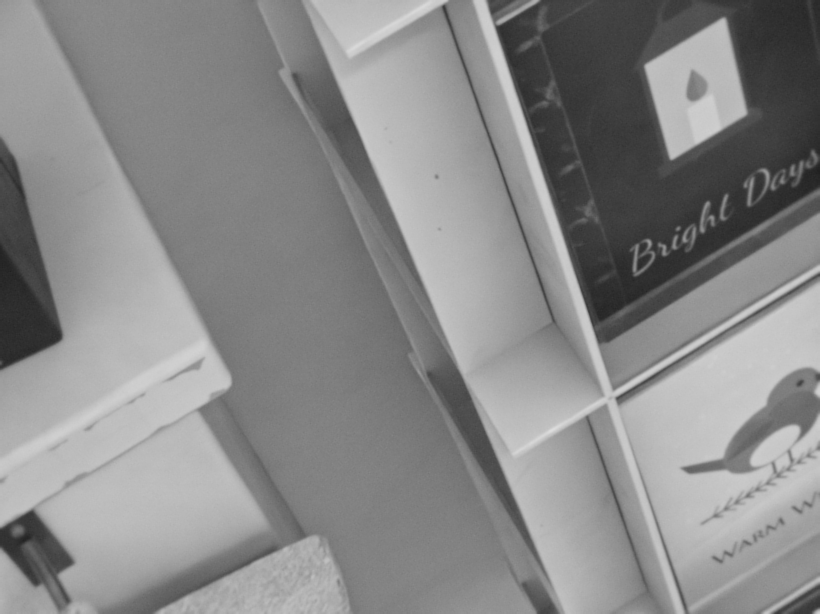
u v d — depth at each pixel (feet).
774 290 2.695
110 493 3.037
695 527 3.158
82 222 2.852
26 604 3.123
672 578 3.080
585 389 2.689
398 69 2.312
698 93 2.489
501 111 2.276
